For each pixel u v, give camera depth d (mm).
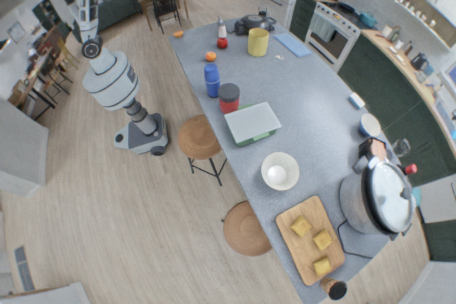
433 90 1022
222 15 2808
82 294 1022
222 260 1348
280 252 581
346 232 596
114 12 2603
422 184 1259
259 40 822
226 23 1129
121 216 1463
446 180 902
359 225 527
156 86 2058
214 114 797
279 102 825
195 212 1505
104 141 1771
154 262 1316
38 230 1271
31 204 1397
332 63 1951
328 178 685
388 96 1425
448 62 704
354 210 531
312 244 571
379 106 1614
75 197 1504
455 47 508
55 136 1823
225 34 1021
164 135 1577
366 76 1596
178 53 982
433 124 963
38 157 1524
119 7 2563
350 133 767
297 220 582
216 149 1022
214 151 1017
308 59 966
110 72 754
